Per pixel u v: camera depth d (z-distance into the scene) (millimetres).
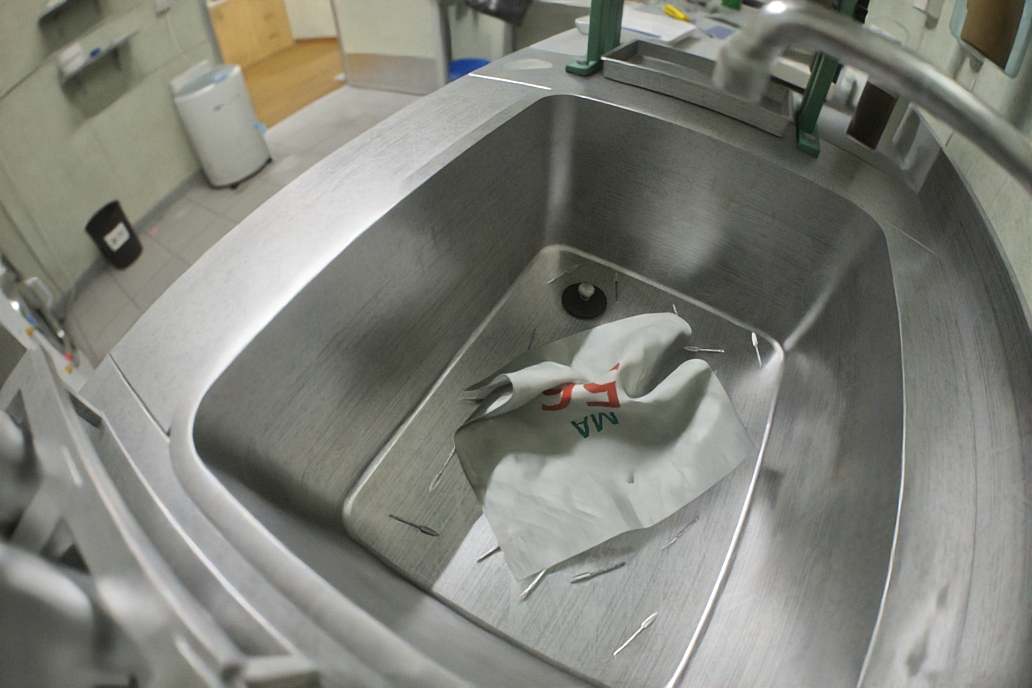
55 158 1092
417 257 359
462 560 373
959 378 217
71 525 101
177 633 88
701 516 389
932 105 91
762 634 235
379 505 402
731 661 248
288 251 285
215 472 203
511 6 1165
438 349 457
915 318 249
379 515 396
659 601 346
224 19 2816
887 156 424
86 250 1474
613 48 501
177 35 1335
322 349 301
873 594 154
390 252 325
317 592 161
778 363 488
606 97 421
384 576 297
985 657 89
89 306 1459
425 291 391
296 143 2094
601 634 332
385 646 149
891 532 166
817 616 190
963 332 237
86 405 189
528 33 1867
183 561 161
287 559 168
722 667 254
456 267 422
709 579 354
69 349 962
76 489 109
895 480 184
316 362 300
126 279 1540
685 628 329
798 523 278
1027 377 142
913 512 166
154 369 230
